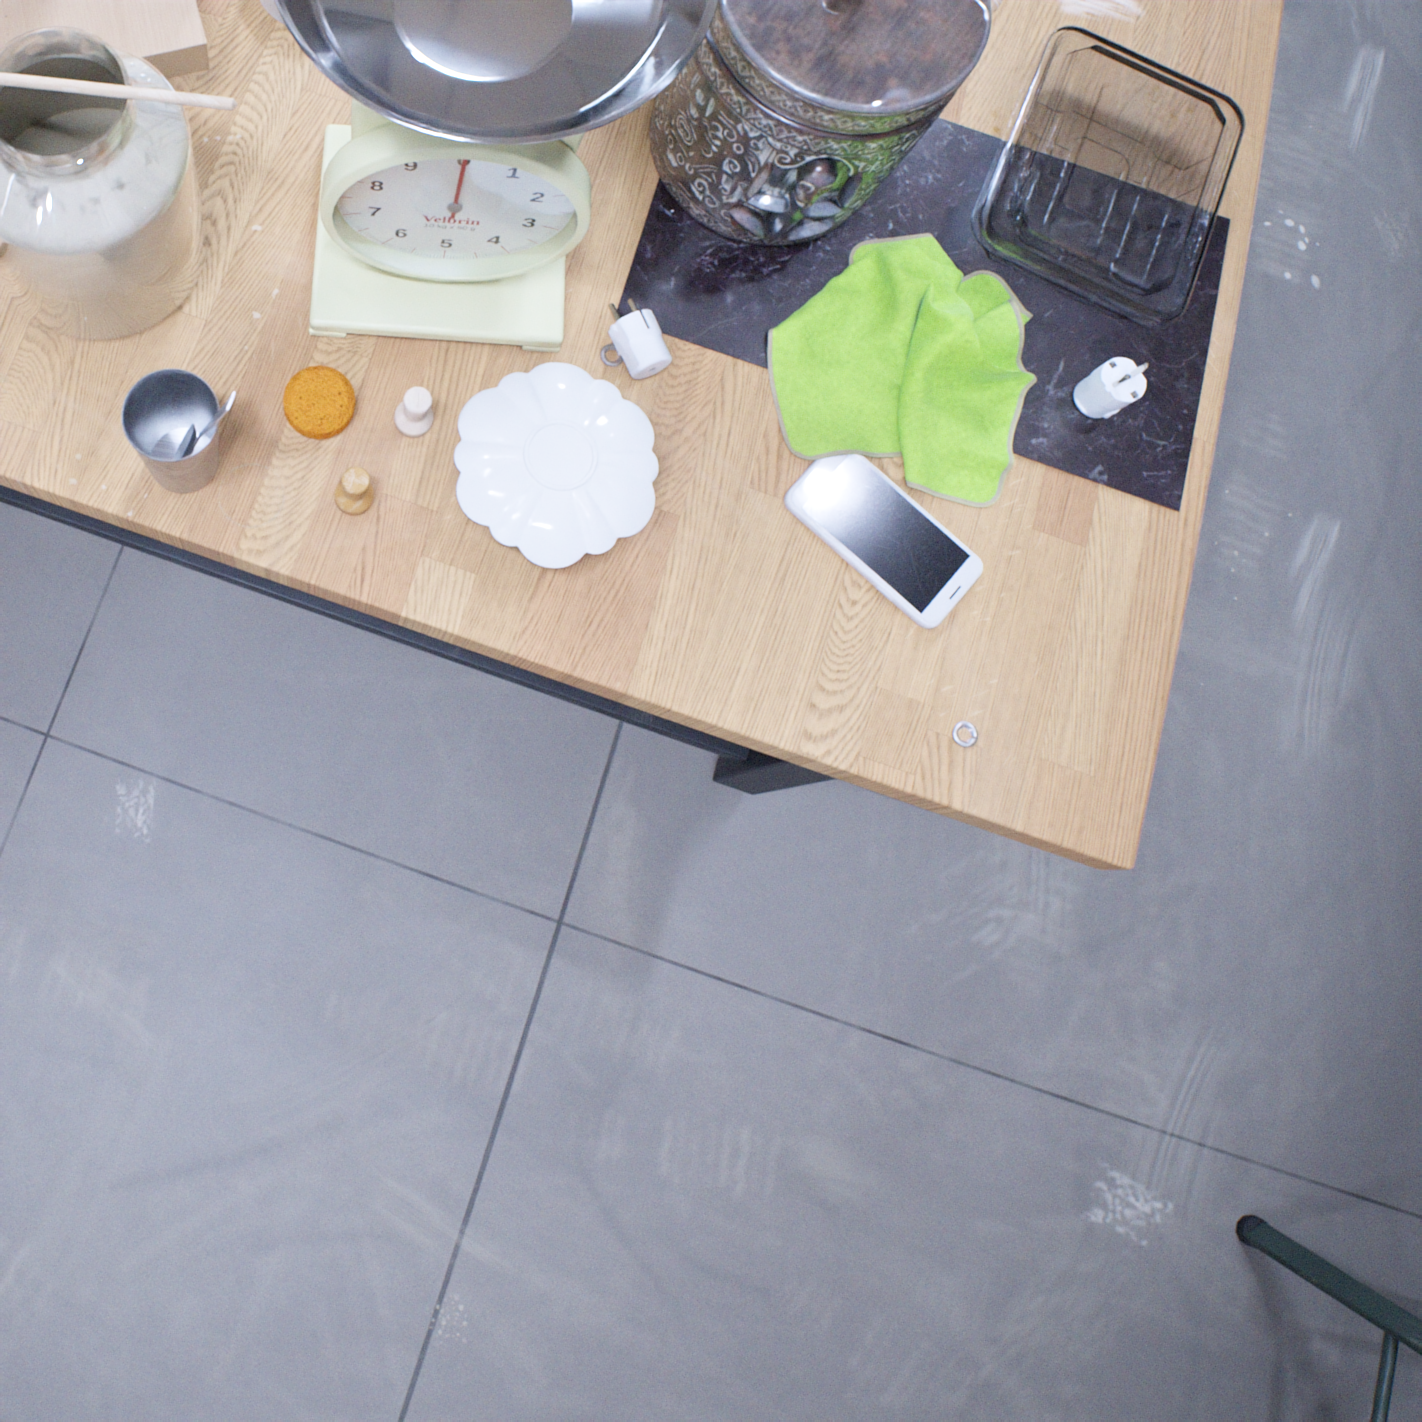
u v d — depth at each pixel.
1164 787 1.747
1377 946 1.696
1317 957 1.693
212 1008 1.676
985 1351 1.578
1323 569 1.822
